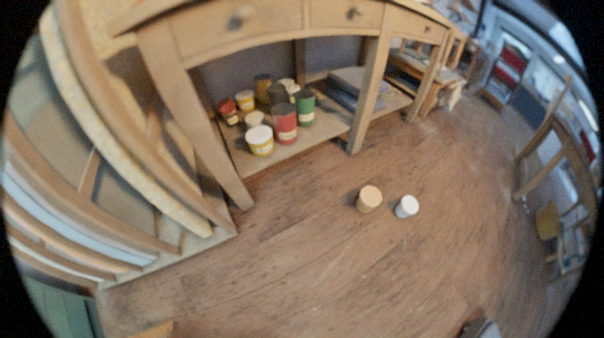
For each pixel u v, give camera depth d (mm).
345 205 806
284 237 723
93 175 261
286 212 795
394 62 1191
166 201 398
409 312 465
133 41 285
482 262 504
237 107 990
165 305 473
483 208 700
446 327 356
